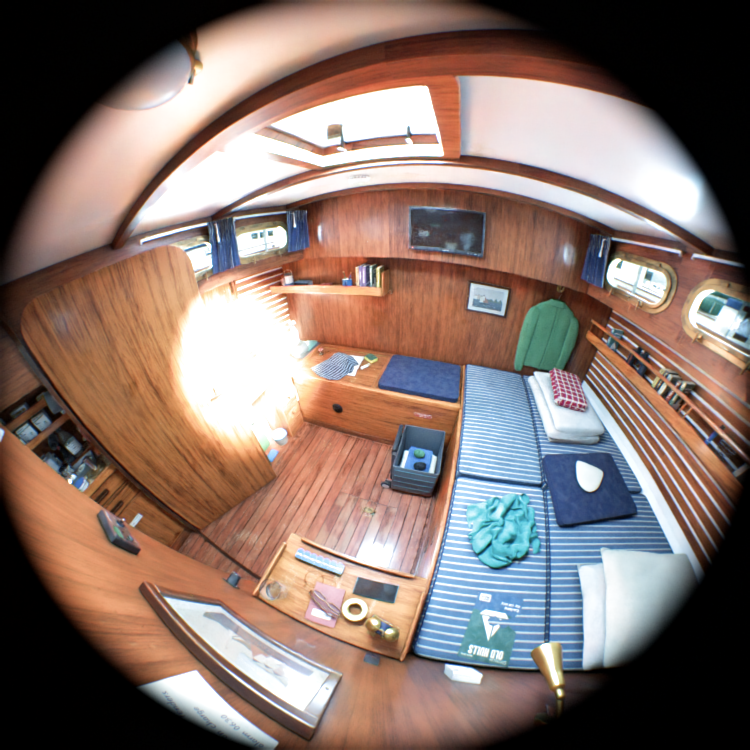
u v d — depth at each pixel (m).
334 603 0.536
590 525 0.695
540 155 0.345
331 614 0.501
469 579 0.658
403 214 1.223
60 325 0.393
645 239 0.506
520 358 1.681
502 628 0.459
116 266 0.512
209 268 1.016
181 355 0.901
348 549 1.273
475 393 1.627
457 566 0.718
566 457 1.025
